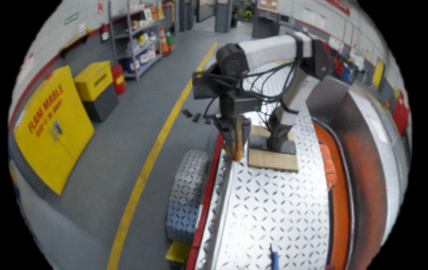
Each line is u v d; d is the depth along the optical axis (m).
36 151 0.893
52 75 1.076
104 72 1.878
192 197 0.910
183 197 0.909
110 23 1.937
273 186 0.547
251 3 6.828
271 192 0.532
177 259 0.999
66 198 1.322
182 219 0.891
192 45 4.278
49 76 1.046
